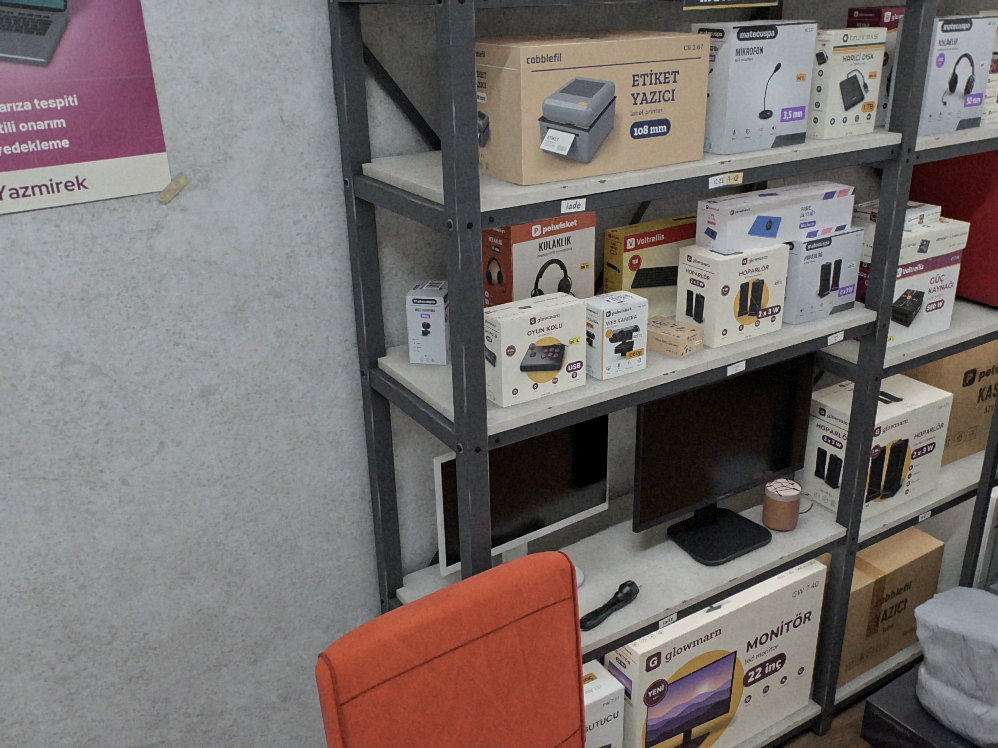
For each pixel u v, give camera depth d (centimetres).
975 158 224.7
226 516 178.1
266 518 182.8
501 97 143.2
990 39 191.4
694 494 202.1
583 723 168.0
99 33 140.7
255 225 163.0
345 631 202.1
